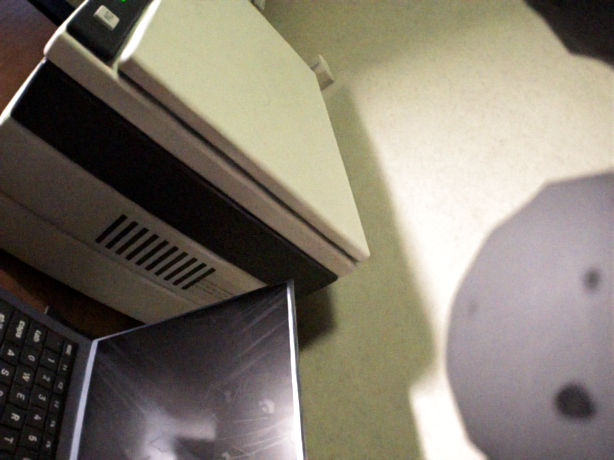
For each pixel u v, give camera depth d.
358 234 0.404
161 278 0.380
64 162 0.269
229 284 0.400
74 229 0.318
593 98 0.402
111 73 0.229
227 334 0.299
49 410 0.281
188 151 0.281
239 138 0.290
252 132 0.314
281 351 0.271
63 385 0.306
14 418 0.250
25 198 0.284
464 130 0.505
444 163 0.499
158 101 0.258
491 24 0.574
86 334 0.361
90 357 0.344
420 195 0.498
